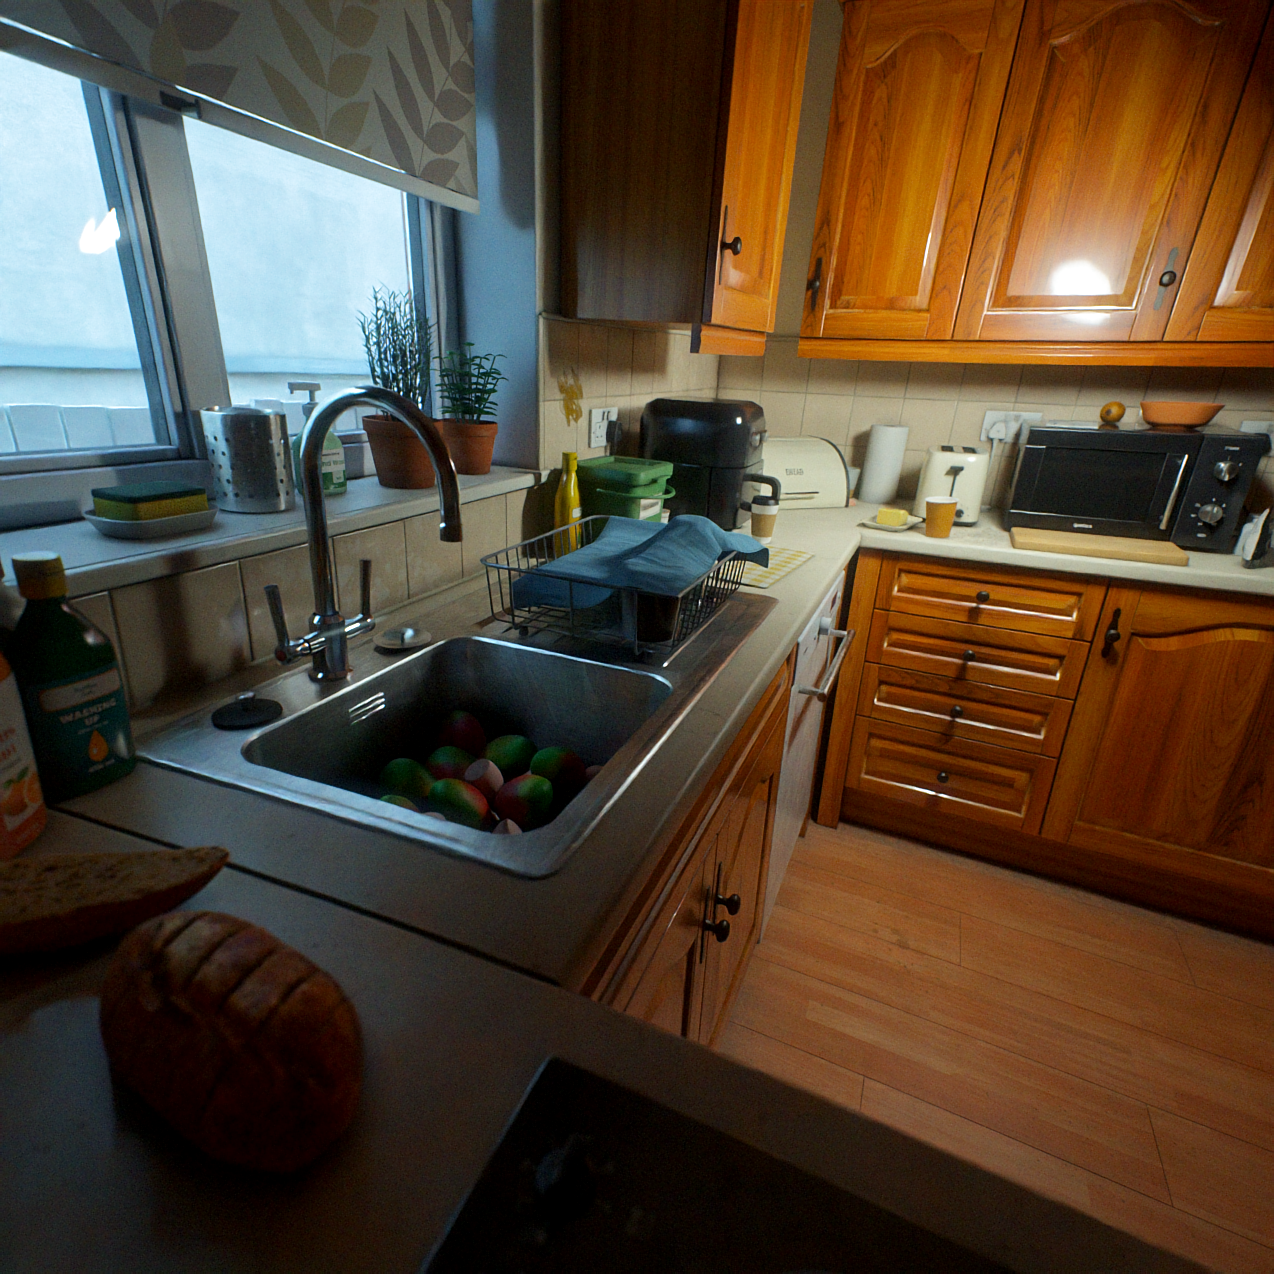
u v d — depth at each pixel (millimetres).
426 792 956
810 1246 394
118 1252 388
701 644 1181
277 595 883
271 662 1023
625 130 1434
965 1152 1433
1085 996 1794
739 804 1179
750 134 1490
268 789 738
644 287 1501
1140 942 1973
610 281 1523
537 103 1401
